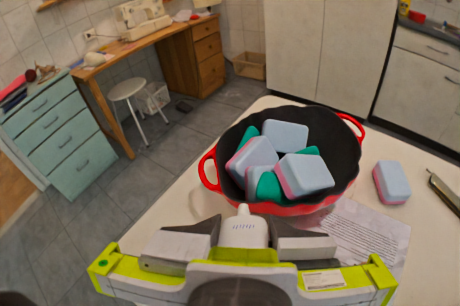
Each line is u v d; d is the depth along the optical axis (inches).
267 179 11.58
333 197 10.77
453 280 7.90
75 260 39.80
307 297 3.57
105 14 52.68
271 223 6.83
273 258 3.81
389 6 32.68
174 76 79.27
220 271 3.53
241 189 14.56
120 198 51.79
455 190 12.23
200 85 74.19
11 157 43.37
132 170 58.23
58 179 45.55
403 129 54.14
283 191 11.68
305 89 63.72
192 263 3.73
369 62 45.26
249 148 13.94
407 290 8.69
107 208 49.87
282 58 60.99
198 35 62.07
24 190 57.30
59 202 52.36
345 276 4.05
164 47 70.73
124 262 4.54
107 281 3.98
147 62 75.19
